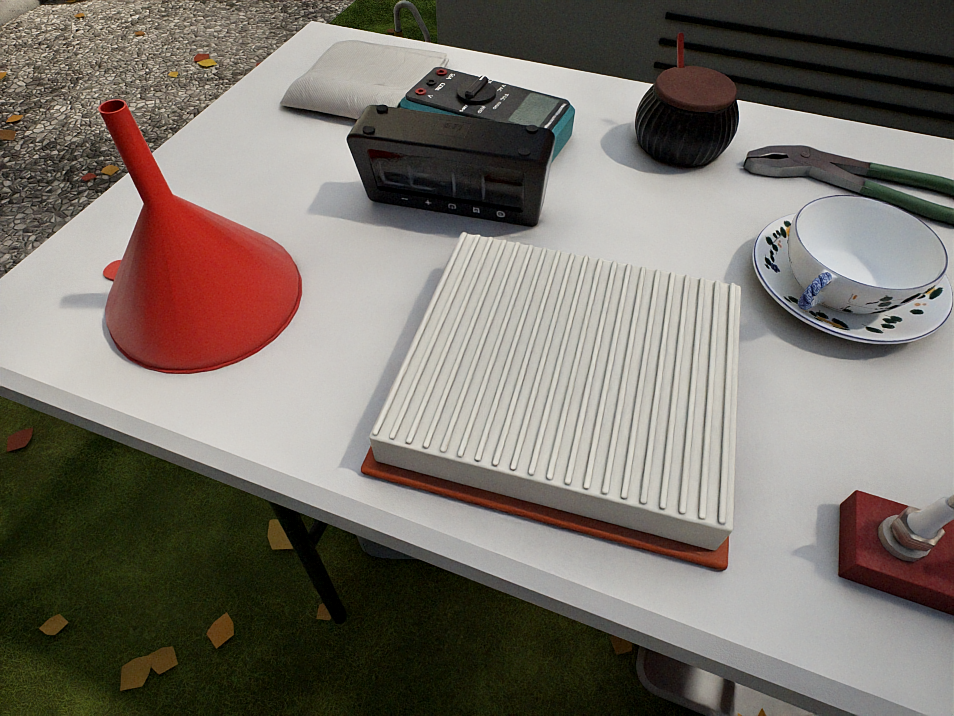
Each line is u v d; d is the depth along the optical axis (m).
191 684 0.999
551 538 0.382
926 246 0.478
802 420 0.435
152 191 0.412
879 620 0.352
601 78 0.726
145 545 1.141
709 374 0.407
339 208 0.579
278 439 0.426
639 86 0.714
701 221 0.567
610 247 0.546
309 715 0.972
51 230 1.682
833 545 0.379
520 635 1.044
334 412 0.440
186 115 2.034
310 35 0.793
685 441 0.376
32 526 1.164
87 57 2.276
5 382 0.465
